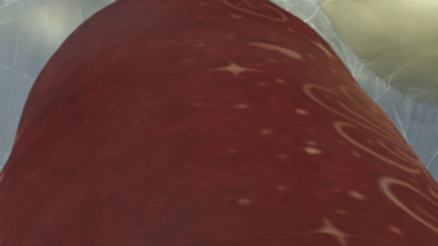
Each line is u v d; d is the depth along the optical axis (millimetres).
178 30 147
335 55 163
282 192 103
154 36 147
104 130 123
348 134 121
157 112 122
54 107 140
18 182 129
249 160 109
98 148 119
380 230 100
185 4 157
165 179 107
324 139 117
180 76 131
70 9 275
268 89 127
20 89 272
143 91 129
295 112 122
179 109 122
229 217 99
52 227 109
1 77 269
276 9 164
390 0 279
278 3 307
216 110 120
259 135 115
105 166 115
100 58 147
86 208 108
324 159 111
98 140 121
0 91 270
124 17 158
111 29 155
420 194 114
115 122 124
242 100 123
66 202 112
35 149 132
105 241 100
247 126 116
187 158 110
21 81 272
